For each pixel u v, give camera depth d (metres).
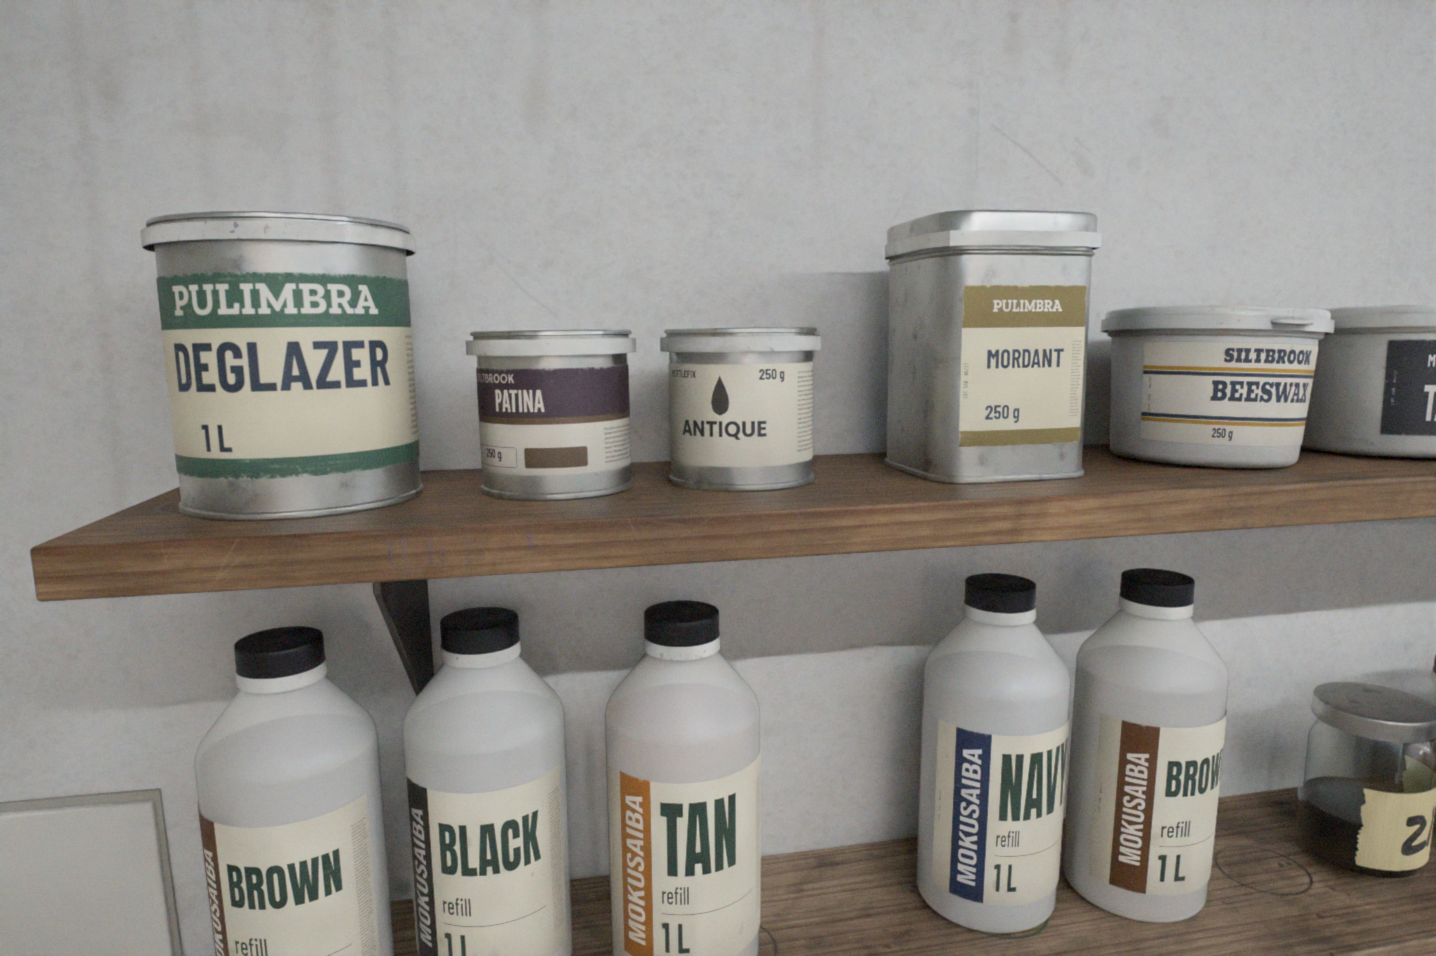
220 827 0.413
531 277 0.518
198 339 0.370
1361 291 0.626
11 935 0.510
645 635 0.472
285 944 0.421
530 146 0.507
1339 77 0.597
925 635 0.602
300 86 0.480
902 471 0.490
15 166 0.460
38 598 0.339
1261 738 0.669
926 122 0.548
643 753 0.449
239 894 0.416
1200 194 0.591
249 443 0.375
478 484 0.468
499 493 0.424
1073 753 0.551
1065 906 0.542
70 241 0.470
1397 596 0.673
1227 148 0.589
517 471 0.418
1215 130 0.586
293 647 0.426
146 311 0.482
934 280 0.446
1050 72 0.558
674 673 0.459
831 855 0.600
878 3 0.531
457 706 0.446
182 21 0.464
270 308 0.368
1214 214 0.595
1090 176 0.574
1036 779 0.500
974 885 0.513
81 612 0.499
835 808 0.609
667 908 0.459
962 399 0.444
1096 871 0.534
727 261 0.538
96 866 0.513
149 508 0.412
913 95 0.544
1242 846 0.601
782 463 0.439
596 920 0.536
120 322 0.481
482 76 0.496
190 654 0.514
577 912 0.543
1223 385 0.469
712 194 0.530
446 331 0.514
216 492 0.381
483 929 0.452
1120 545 0.620
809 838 0.609
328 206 0.492
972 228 0.430
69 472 0.487
